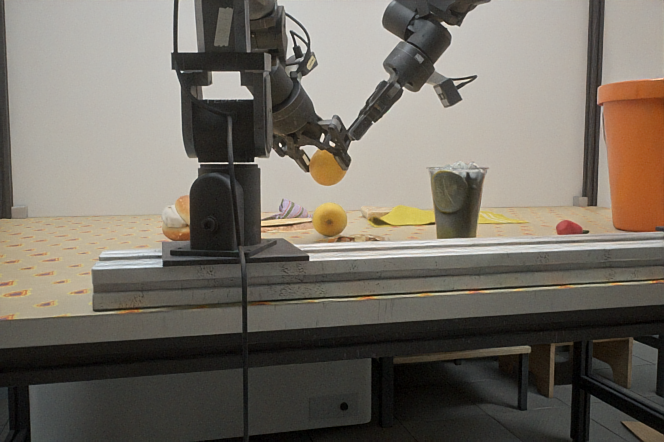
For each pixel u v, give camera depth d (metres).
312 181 1.674
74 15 1.498
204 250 0.627
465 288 0.690
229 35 0.621
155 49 1.549
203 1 0.612
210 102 0.654
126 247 1.016
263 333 0.637
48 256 0.925
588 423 1.894
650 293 0.736
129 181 1.561
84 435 1.769
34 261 0.881
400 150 1.726
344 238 1.028
